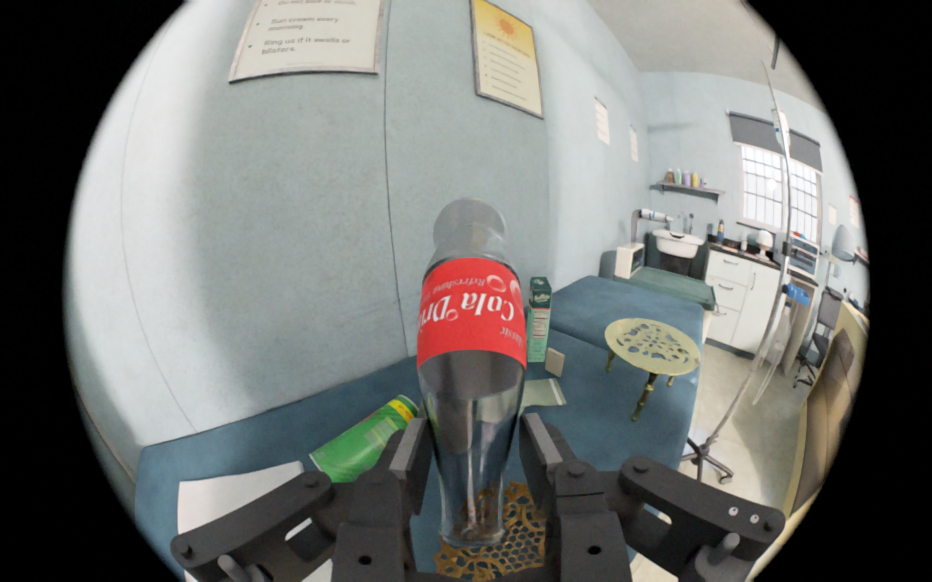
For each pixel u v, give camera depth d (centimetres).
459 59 47.9
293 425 36.0
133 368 15.1
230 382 34.0
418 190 53.2
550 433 8.3
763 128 69.4
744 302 114.8
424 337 11.0
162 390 21.2
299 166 35.7
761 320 101.2
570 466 5.4
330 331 47.9
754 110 69.0
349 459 26.2
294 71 26.6
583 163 97.6
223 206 28.1
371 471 5.7
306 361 45.4
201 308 28.5
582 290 96.6
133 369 15.0
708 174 147.1
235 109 22.9
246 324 35.6
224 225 29.1
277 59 23.1
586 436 34.0
